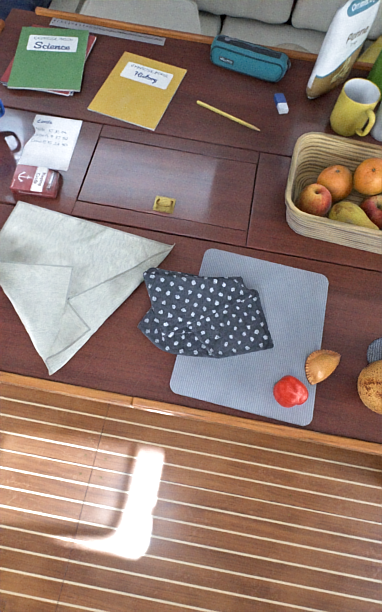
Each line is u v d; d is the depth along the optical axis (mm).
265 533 1214
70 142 850
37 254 741
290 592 1157
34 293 708
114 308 698
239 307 703
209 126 887
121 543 1186
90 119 879
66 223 769
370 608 1151
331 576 1178
